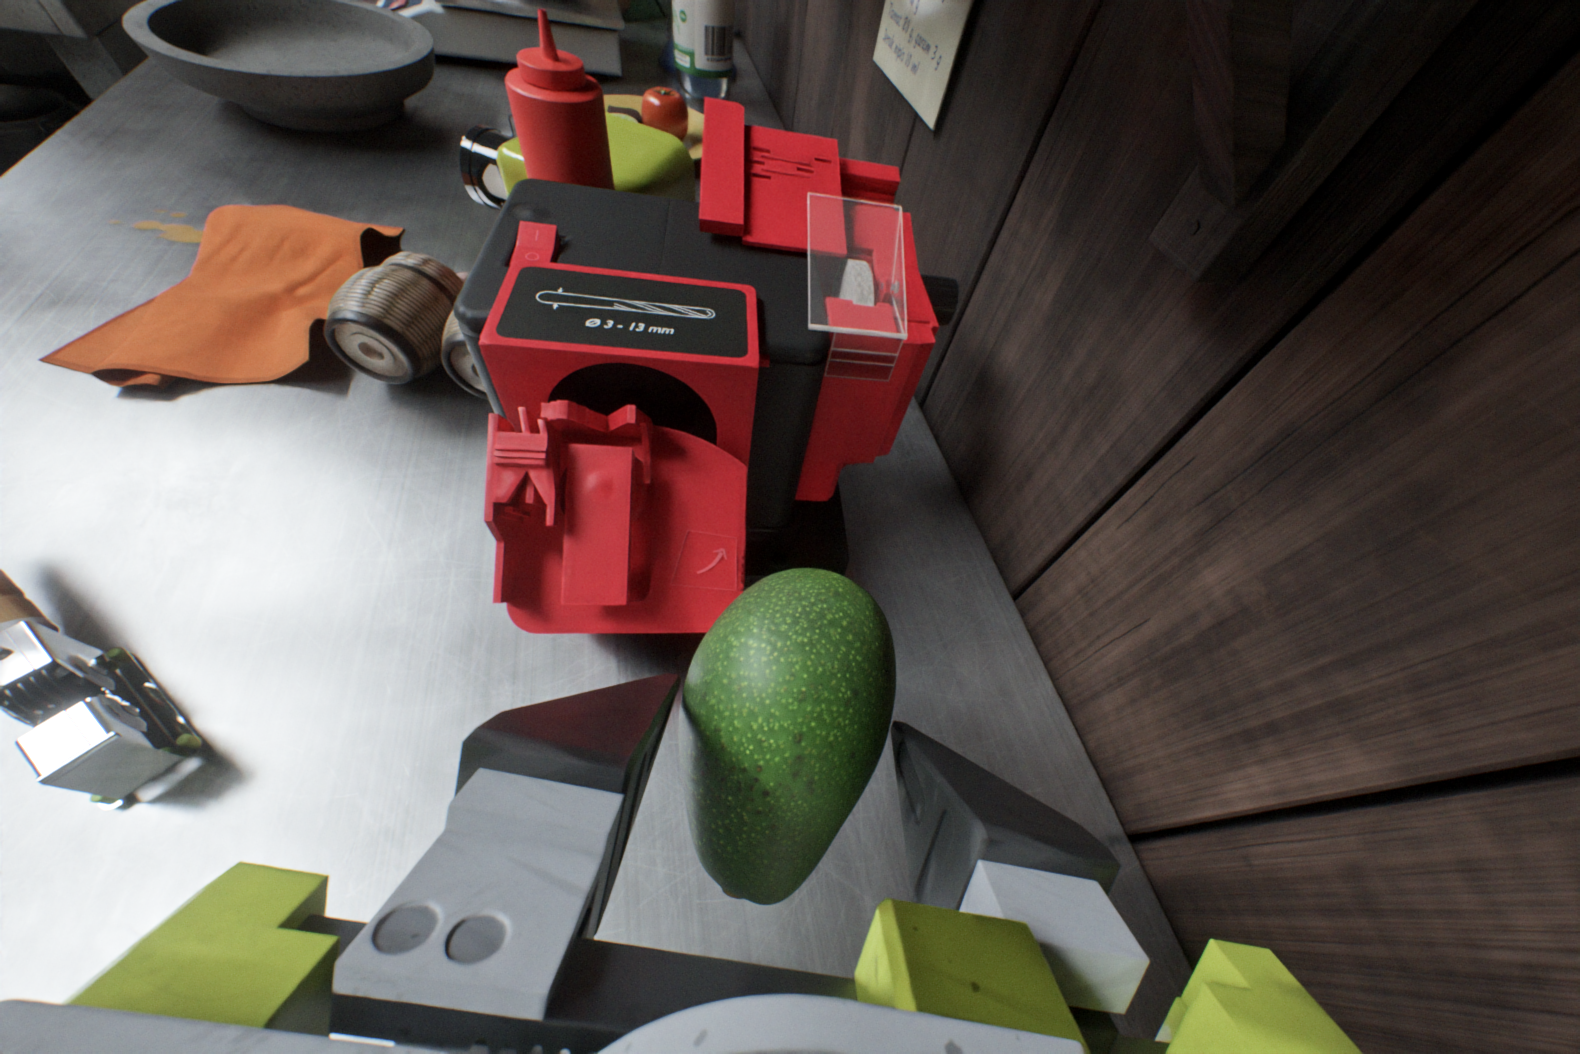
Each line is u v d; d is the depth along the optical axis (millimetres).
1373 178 169
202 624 264
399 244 461
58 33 1187
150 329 346
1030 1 299
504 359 198
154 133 491
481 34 668
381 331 327
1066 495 309
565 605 224
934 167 408
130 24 469
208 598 271
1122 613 278
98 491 293
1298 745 204
